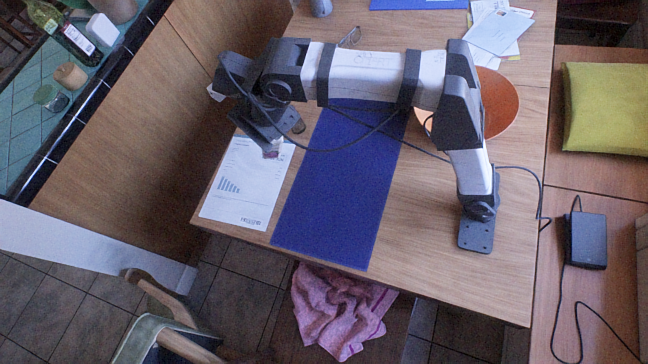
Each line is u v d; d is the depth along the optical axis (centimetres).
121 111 116.5
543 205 101.2
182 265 158.9
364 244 79.3
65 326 172.3
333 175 89.7
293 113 63.2
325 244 81.5
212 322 155.3
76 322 171.8
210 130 161.0
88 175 110.1
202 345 120.7
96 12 122.2
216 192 96.1
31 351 170.4
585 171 102.8
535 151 79.8
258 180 94.6
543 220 99.3
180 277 159.2
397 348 93.7
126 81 116.1
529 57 92.1
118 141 117.7
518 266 69.7
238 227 89.4
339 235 81.7
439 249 74.9
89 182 110.8
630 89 101.4
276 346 101.3
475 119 43.0
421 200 81.0
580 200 98.2
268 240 85.7
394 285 73.7
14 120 107.6
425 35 104.7
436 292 71.1
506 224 74.0
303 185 90.5
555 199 101.2
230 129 175.2
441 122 43.3
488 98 85.8
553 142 109.2
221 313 156.2
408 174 84.8
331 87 44.8
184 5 132.8
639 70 104.3
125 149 120.8
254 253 166.0
